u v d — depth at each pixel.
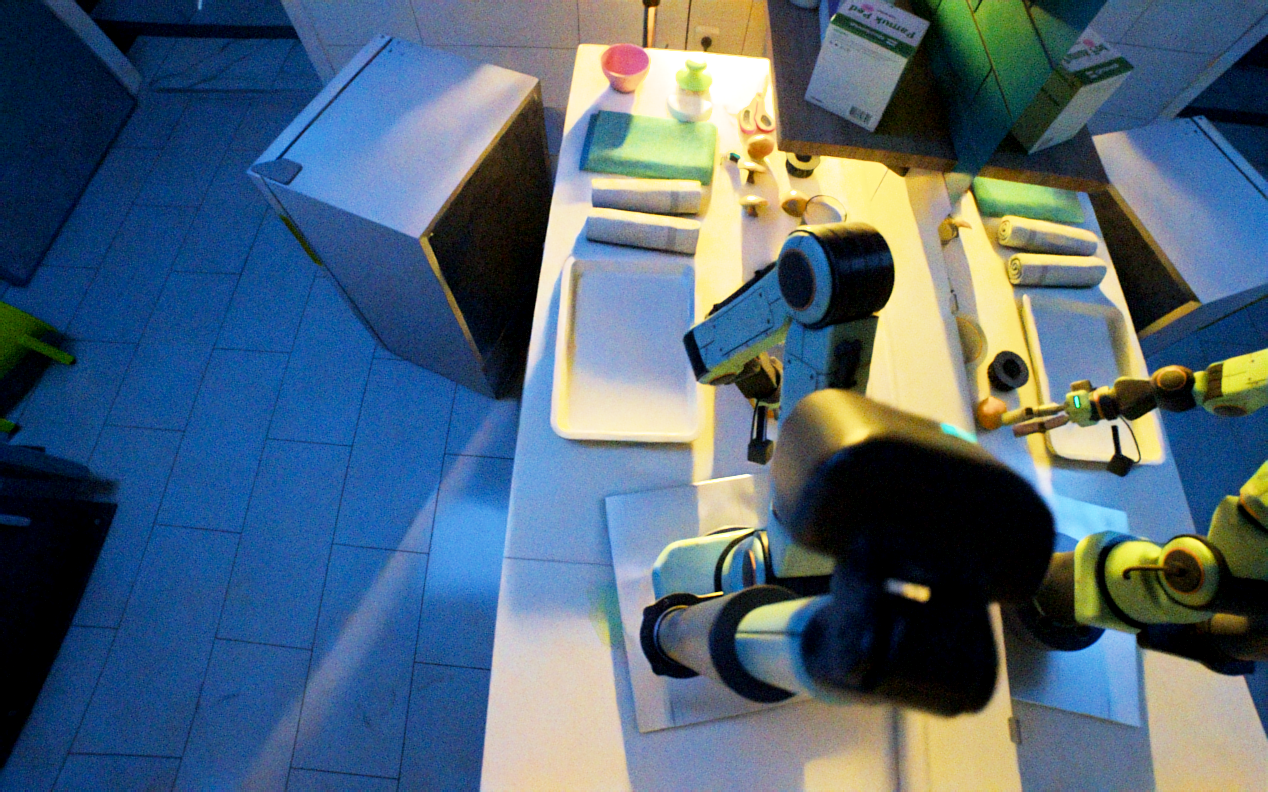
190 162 2.198
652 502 0.857
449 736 1.474
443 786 1.423
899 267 0.898
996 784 0.550
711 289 1.018
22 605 1.444
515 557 0.826
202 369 1.844
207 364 1.854
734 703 0.753
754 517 0.857
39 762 1.382
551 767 0.718
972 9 0.683
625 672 0.772
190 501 1.670
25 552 1.443
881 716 0.763
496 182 1.287
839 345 0.396
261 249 2.044
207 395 1.809
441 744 1.464
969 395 0.681
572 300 0.986
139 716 1.432
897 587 0.804
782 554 0.484
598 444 0.899
